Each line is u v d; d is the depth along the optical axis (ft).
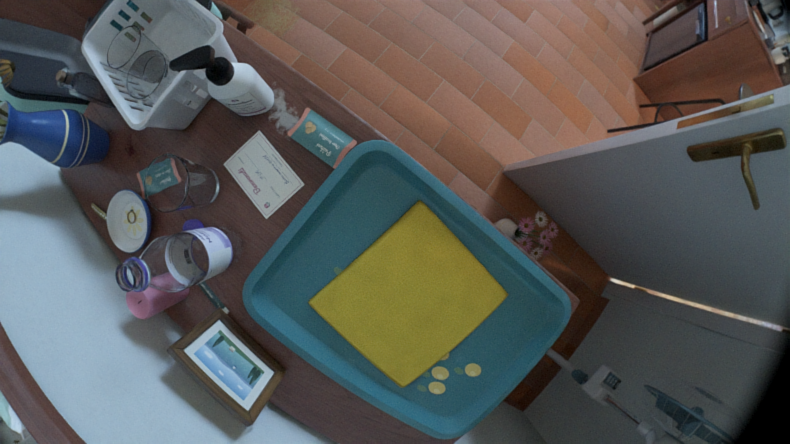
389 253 1.280
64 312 0.789
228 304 1.302
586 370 3.170
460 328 1.250
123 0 1.091
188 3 1.058
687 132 1.120
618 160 1.911
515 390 3.878
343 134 1.326
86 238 1.258
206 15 1.028
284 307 1.290
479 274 1.271
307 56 4.269
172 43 1.388
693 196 1.364
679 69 3.089
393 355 1.248
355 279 1.275
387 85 4.223
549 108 4.194
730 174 0.935
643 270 2.808
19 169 1.030
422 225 1.288
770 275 0.769
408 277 1.270
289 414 1.261
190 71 1.034
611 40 4.293
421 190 1.301
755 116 0.590
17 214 0.853
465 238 1.307
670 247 1.998
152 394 0.850
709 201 1.226
